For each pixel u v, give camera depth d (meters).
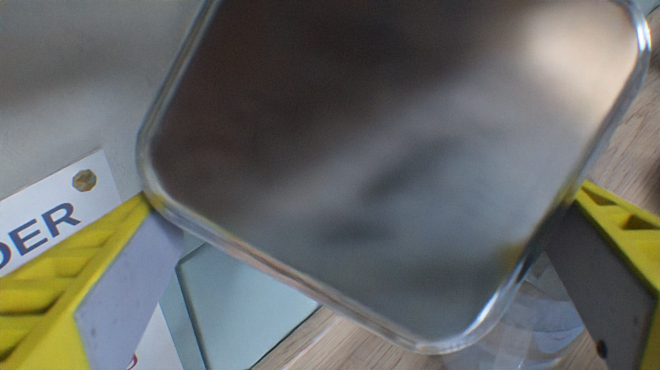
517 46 0.090
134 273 0.097
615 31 0.089
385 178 0.093
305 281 0.097
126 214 0.108
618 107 0.092
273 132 0.093
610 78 0.090
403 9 0.090
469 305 0.095
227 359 0.337
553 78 0.090
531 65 0.090
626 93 0.091
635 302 0.076
